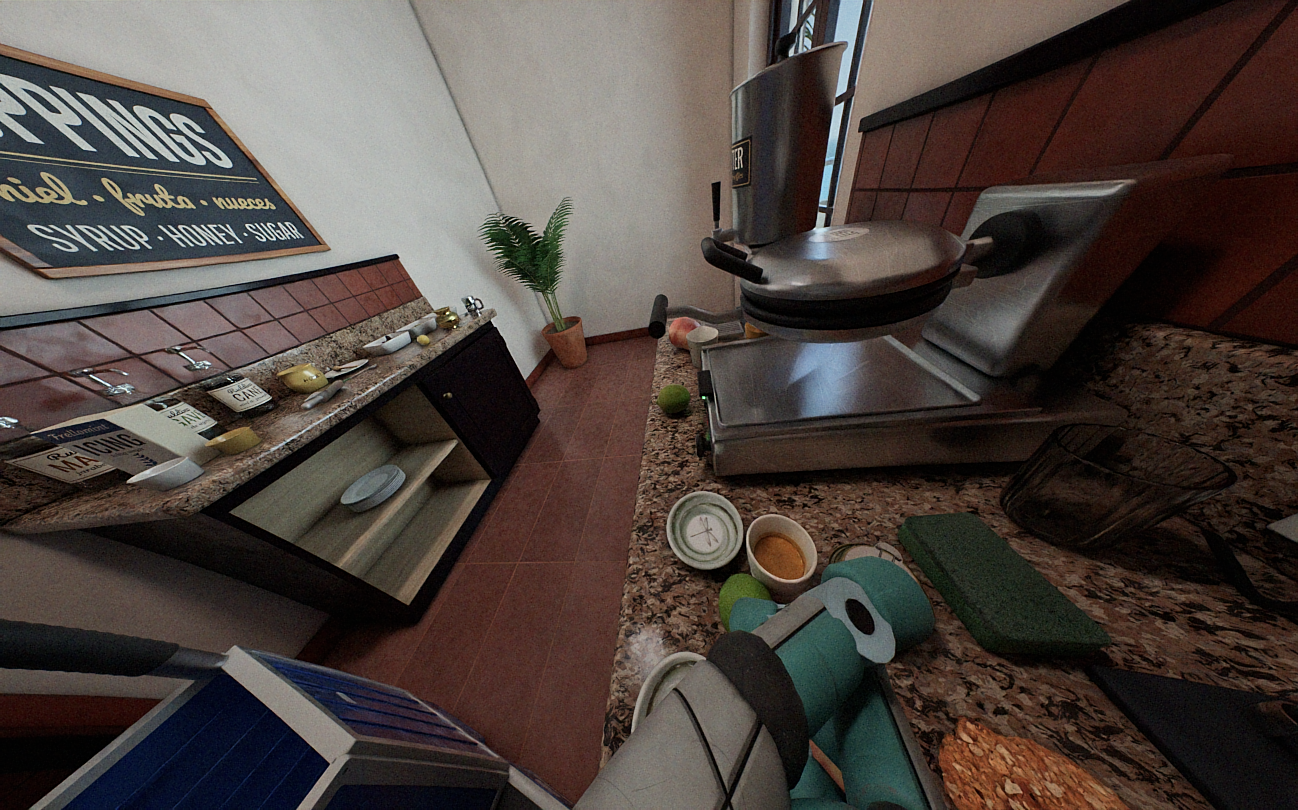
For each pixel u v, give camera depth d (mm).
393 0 1876
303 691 538
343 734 463
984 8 431
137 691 900
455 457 1583
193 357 997
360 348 1412
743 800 53
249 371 1086
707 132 2185
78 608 840
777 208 577
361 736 473
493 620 1177
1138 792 193
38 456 756
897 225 314
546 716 922
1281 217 247
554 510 1547
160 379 945
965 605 245
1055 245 286
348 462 1324
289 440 864
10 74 862
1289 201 245
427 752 553
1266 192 251
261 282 1143
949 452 338
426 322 1559
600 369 2781
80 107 920
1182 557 268
